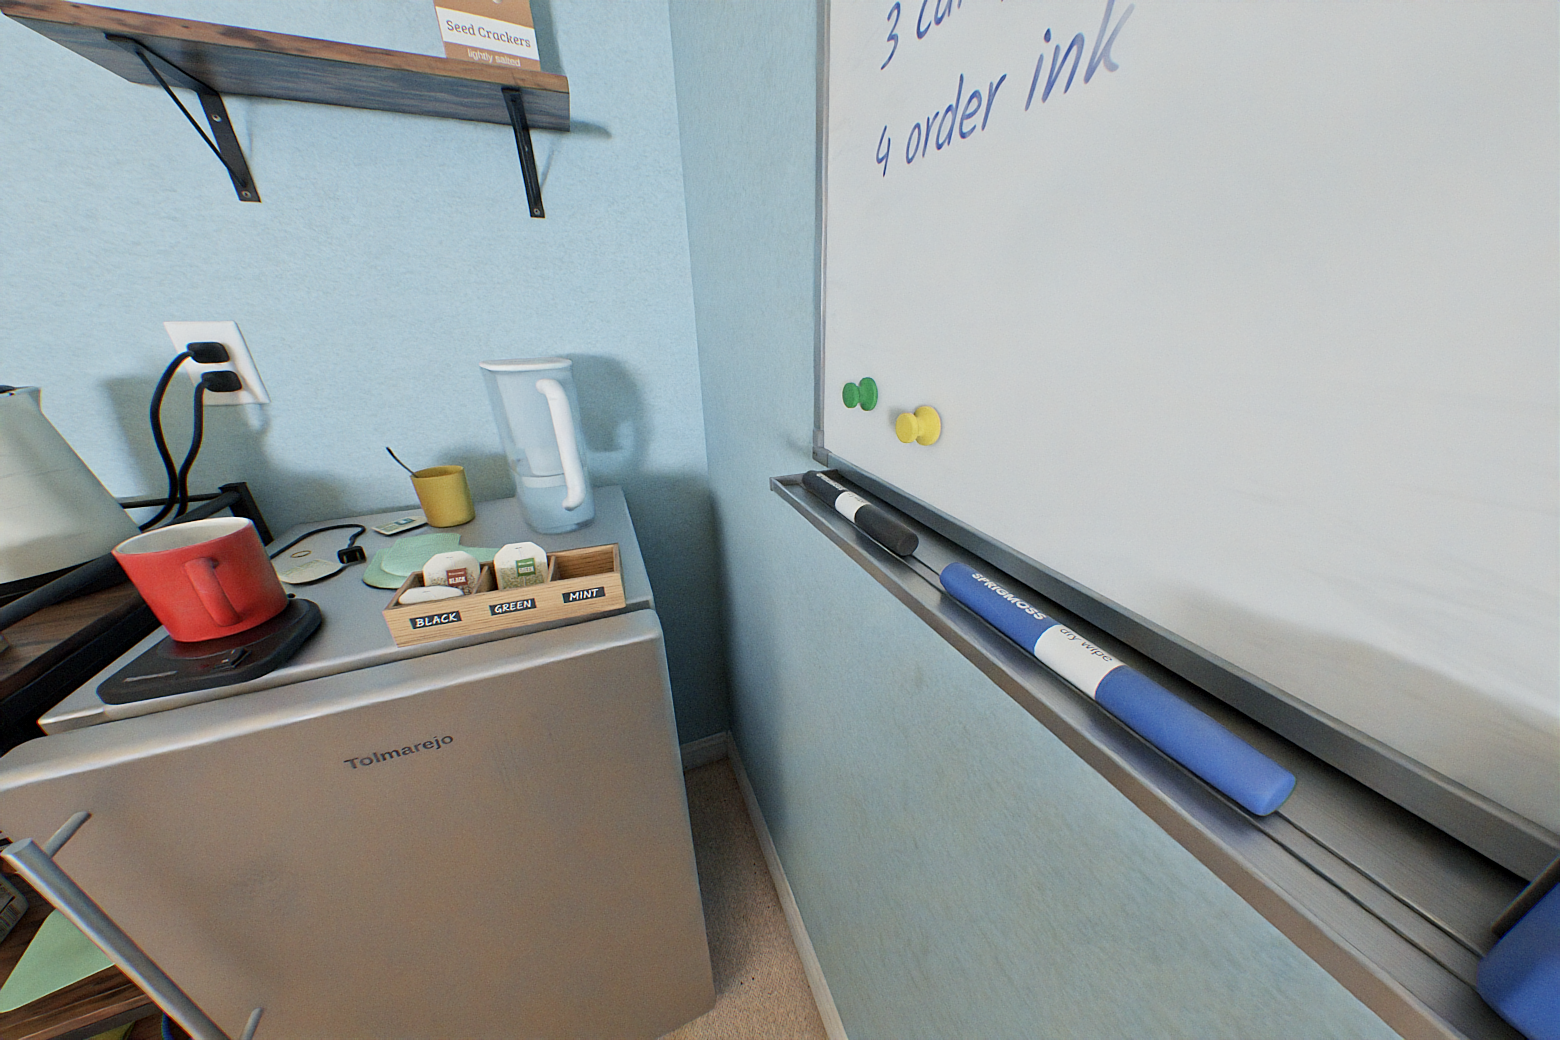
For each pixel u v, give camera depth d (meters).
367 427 0.762
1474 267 0.111
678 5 0.668
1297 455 0.144
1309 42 0.128
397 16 0.618
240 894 0.430
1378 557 0.132
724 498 0.905
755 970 0.883
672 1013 0.757
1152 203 0.168
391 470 0.795
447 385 0.781
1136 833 0.230
